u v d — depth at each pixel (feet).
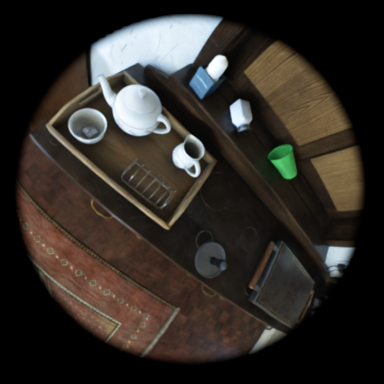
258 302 1.824
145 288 3.918
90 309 3.245
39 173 3.226
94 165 1.253
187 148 1.700
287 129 1.684
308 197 2.033
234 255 1.924
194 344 4.218
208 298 4.674
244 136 1.604
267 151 1.767
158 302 3.994
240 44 1.198
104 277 3.536
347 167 1.564
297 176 1.968
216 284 1.753
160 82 1.717
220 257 1.801
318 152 1.624
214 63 1.127
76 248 3.372
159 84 1.749
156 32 1.353
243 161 1.623
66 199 3.444
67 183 3.499
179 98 1.750
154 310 3.910
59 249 3.200
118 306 3.547
